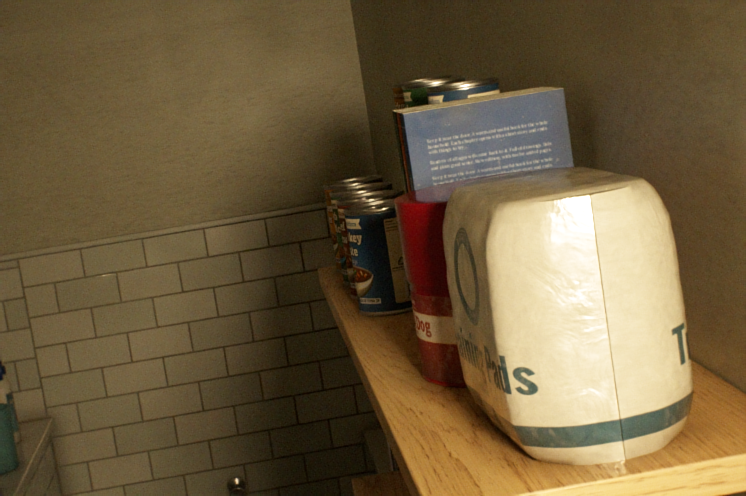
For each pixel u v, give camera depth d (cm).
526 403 92.1
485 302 94.0
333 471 365.1
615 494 88.3
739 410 98.0
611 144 128.2
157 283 355.1
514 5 159.9
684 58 104.0
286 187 356.7
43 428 345.9
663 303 91.9
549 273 89.7
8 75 347.0
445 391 115.6
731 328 103.4
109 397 357.8
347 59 354.3
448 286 105.2
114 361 356.4
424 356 119.3
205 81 351.7
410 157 131.3
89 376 356.3
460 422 105.8
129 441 359.2
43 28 346.5
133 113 350.9
